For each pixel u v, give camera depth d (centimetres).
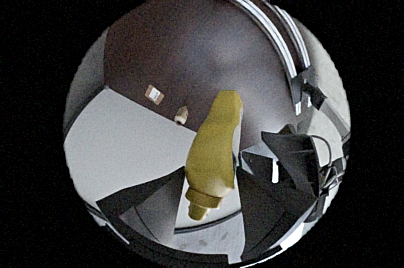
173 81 31.1
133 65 20.2
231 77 28.9
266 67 21.6
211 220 32.4
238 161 84.2
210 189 5.3
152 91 34.0
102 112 20.2
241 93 34.6
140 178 25.8
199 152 5.7
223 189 5.3
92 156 10.5
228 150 5.6
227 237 32.3
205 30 13.4
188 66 25.7
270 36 9.2
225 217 37.6
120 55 12.5
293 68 14.3
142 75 25.9
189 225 24.2
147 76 27.0
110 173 15.7
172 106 43.5
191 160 5.9
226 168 5.1
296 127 164.8
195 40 16.8
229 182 5.3
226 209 43.5
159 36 13.0
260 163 11.9
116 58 12.5
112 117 25.3
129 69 21.0
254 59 20.4
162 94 36.1
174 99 39.5
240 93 34.7
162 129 46.5
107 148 19.0
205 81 31.4
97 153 13.6
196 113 47.6
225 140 5.8
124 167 22.6
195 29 12.9
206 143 5.8
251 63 22.1
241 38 14.5
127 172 22.6
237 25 10.2
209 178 5.2
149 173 30.1
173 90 35.0
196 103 41.6
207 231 31.8
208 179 5.3
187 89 34.8
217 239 28.0
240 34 13.2
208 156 5.4
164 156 39.9
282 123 47.6
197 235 26.0
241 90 33.3
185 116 36.4
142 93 34.5
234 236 35.2
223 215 38.9
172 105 42.9
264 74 24.4
